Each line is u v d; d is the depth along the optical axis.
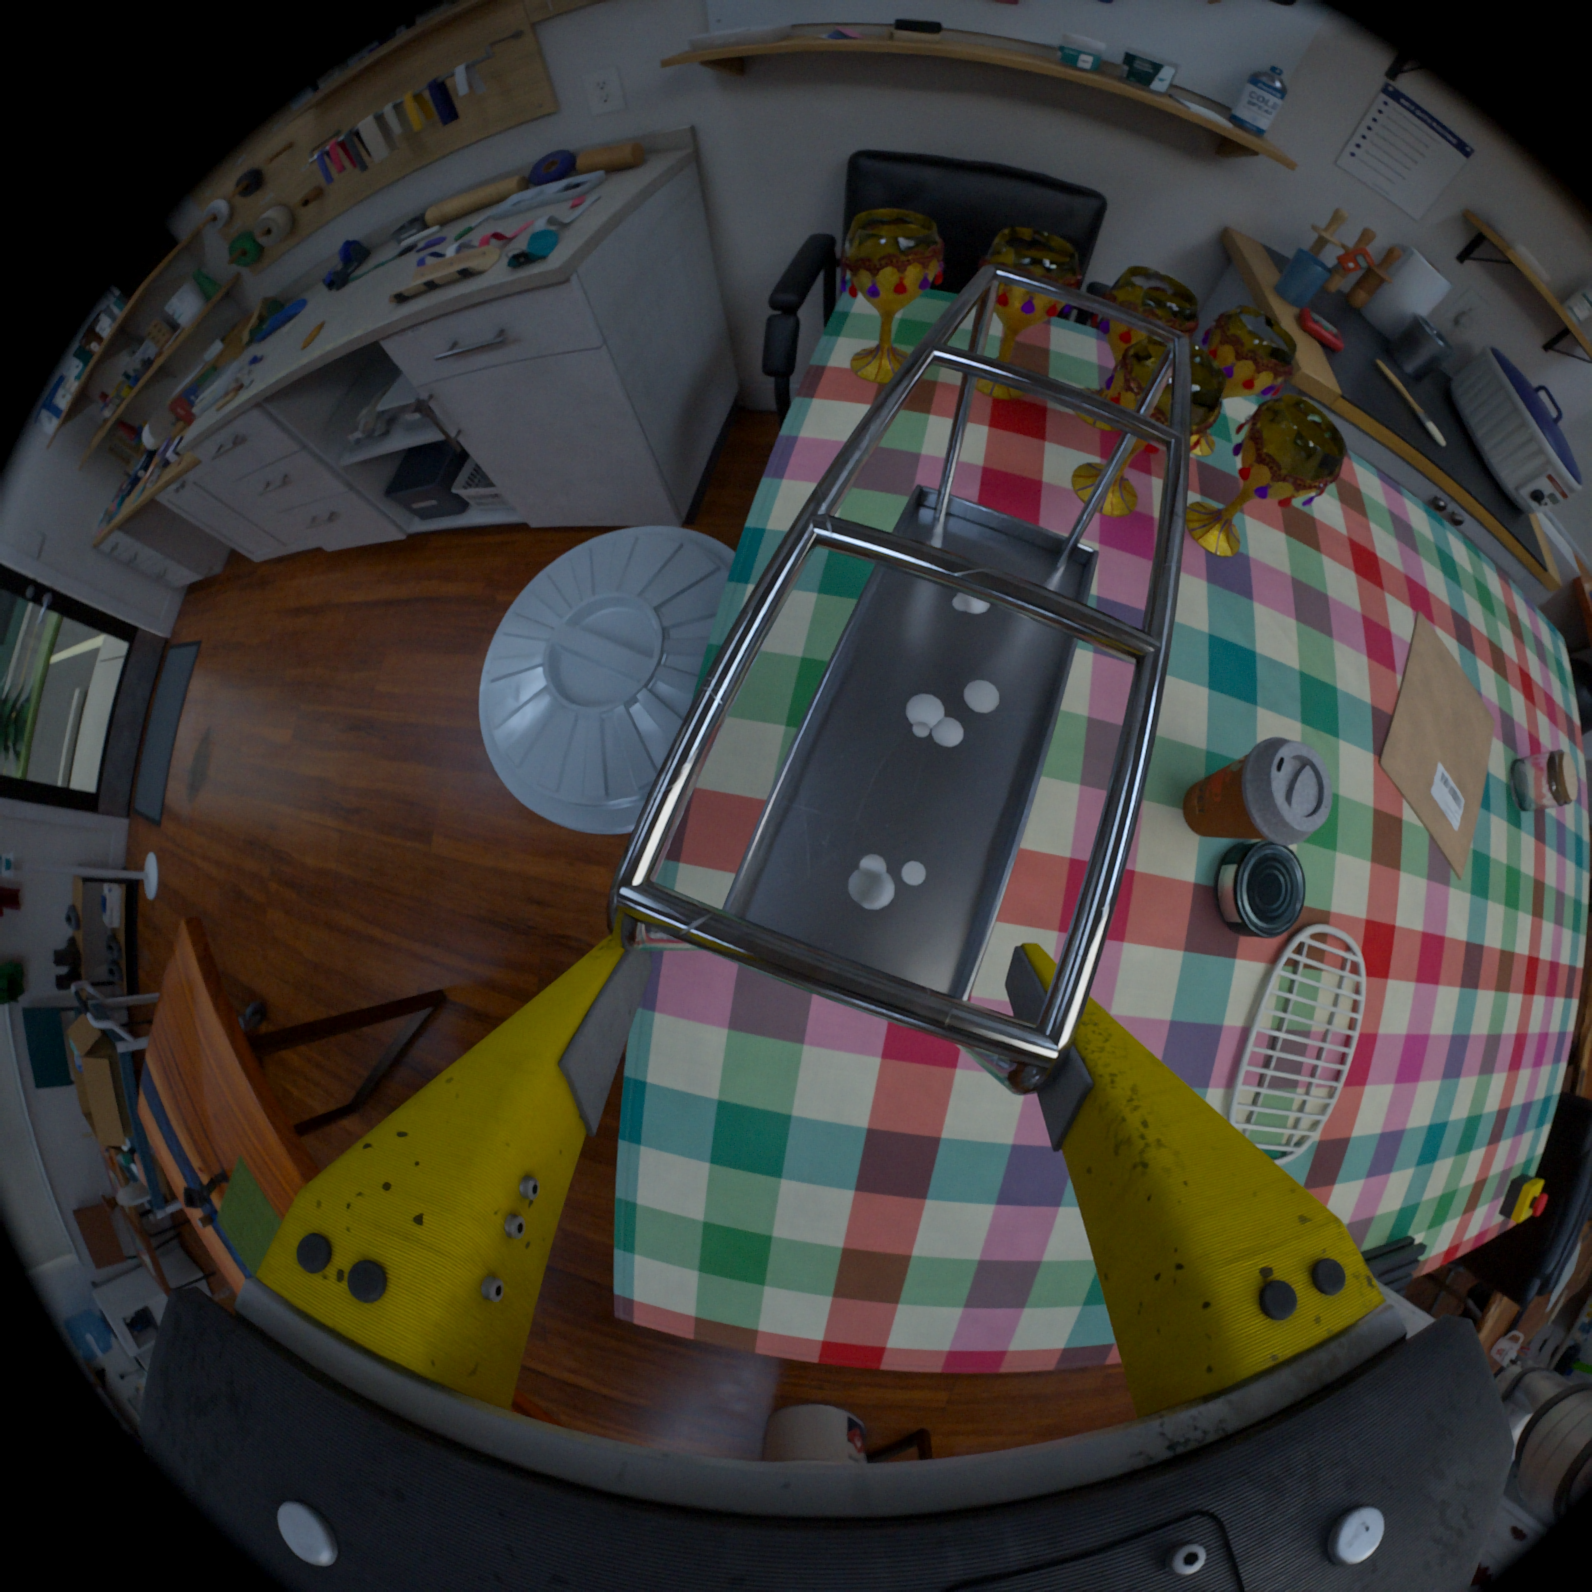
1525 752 0.476
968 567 0.082
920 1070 0.406
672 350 0.850
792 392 1.291
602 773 0.700
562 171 0.427
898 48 0.217
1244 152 0.273
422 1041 1.194
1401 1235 0.415
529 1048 0.059
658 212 0.538
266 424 0.517
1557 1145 0.503
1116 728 0.433
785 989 0.406
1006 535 0.238
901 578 0.230
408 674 1.262
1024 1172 0.404
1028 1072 0.071
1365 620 0.463
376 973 1.197
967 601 0.228
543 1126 0.053
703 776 0.413
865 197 0.573
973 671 0.223
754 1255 0.387
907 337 0.457
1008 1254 0.397
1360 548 0.472
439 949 1.217
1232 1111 0.404
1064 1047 0.070
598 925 1.249
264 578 1.246
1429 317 0.430
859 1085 0.403
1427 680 0.461
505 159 0.366
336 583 1.265
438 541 1.295
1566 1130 0.492
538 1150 0.051
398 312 0.417
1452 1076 0.432
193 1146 0.423
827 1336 0.383
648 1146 0.390
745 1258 0.386
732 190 0.614
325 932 1.191
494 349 0.583
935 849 0.209
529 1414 0.460
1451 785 0.453
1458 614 0.481
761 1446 1.138
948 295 0.468
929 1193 0.399
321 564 1.266
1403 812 0.448
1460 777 0.455
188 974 0.457
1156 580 0.085
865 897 0.203
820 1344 0.382
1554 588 0.508
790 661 0.423
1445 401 0.502
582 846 1.260
